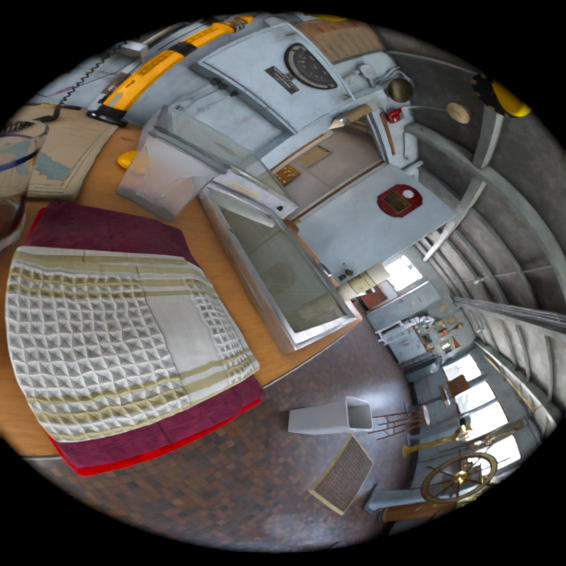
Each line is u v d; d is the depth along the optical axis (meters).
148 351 0.080
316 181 1.769
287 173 1.935
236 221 0.359
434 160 1.120
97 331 0.068
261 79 0.345
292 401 1.369
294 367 0.216
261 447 0.870
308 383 1.661
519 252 0.831
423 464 1.309
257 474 0.662
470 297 2.688
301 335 0.242
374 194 1.379
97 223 0.125
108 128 0.242
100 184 0.168
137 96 0.228
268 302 0.237
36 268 0.053
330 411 1.044
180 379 0.086
